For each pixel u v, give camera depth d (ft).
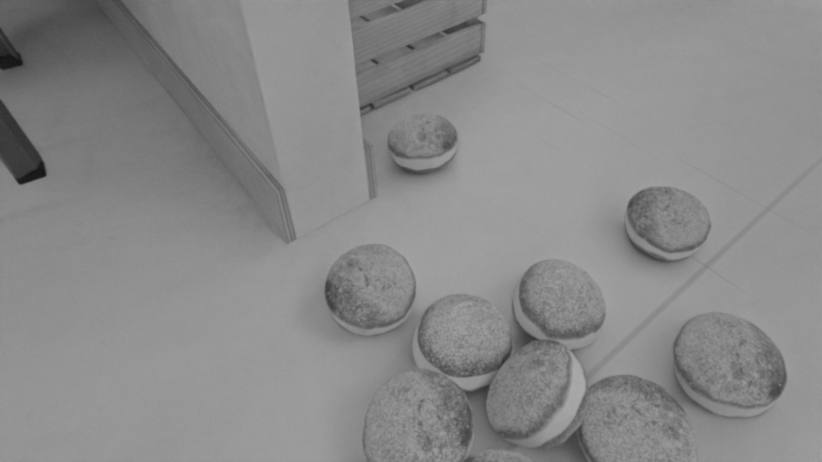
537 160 2.467
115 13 3.200
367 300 1.700
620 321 1.845
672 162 2.457
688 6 3.642
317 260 2.039
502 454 1.373
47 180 2.364
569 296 1.686
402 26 2.593
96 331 1.813
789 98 2.836
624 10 3.594
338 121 1.958
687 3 3.676
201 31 1.982
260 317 1.855
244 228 2.158
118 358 1.741
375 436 1.405
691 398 1.573
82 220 2.188
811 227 2.163
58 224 2.172
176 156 2.485
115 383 1.679
